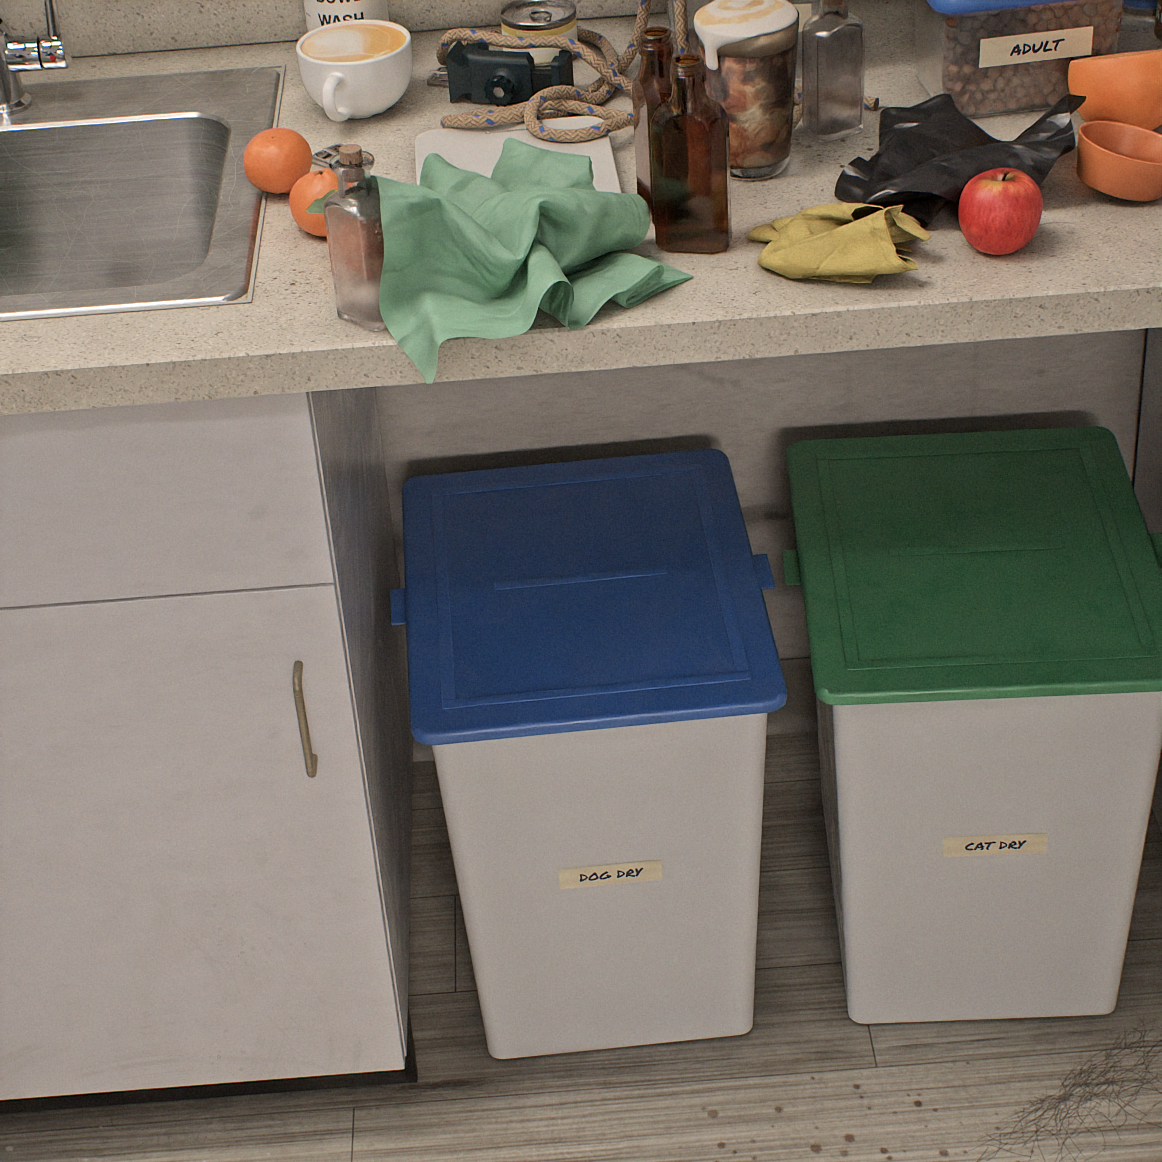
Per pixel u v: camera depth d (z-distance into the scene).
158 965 2.200
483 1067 2.427
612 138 2.091
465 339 1.810
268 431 1.879
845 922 2.360
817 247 1.838
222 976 2.212
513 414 2.597
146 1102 2.414
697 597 2.286
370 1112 2.386
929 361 2.582
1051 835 2.275
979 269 1.847
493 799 2.211
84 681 2.011
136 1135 2.380
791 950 2.540
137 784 2.077
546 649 2.231
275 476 1.903
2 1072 2.270
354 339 1.816
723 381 2.585
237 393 1.828
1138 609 2.224
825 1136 2.324
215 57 2.304
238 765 2.070
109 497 1.907
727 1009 2.410
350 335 1.821
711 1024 2.422
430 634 2.263
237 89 2.229
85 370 1.811
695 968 2.370
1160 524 2.558
